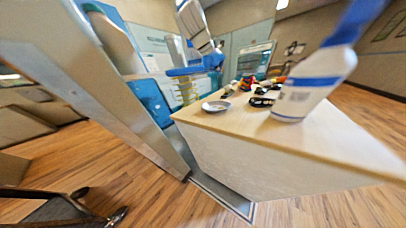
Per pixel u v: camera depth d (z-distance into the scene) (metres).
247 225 0.533
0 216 0.722
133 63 0.282
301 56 3.575
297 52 3.552
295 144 0.151
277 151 0.177
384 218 0.498
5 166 1.015
